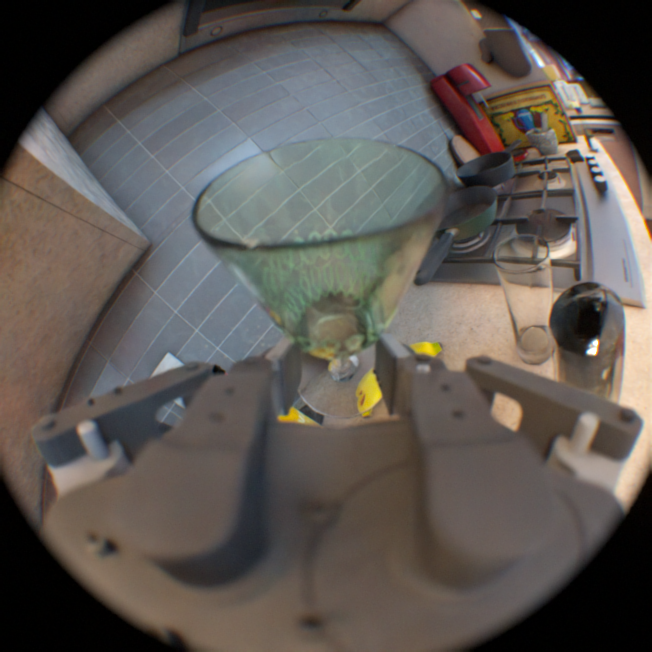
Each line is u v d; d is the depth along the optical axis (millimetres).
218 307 404
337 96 416
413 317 445
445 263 476
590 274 190
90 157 214
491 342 289
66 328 190
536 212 314
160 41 122
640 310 98
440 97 536
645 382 67
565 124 292
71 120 127
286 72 346
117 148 242
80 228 117
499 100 458
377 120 477
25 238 53
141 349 347
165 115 269
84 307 220
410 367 62
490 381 52
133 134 250
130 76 165
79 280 168
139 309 336
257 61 306
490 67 347
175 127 289
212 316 401
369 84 443
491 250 355
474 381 57
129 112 224
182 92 264
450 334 355
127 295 321
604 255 171
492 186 457
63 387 261
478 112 514
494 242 359
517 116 454
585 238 219
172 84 245
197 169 335
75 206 92
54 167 50
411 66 493
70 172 84
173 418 389
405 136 525
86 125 174
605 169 187
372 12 293
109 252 203
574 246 233
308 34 320
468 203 471
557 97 226
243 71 304
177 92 259
